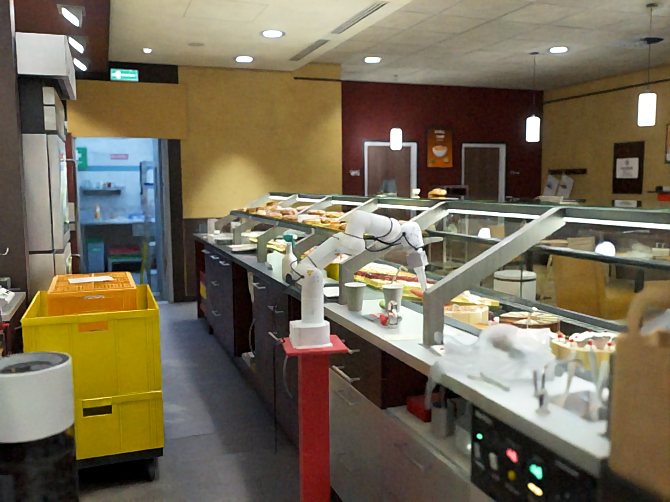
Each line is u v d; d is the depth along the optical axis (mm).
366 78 9429
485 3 5513
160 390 3067
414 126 10039
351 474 2407
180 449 3491
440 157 10233
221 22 5578
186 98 7619
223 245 5522
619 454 1197
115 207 10833
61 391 1787
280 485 3065
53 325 2869
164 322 6704
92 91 7228
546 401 1456
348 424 2535
